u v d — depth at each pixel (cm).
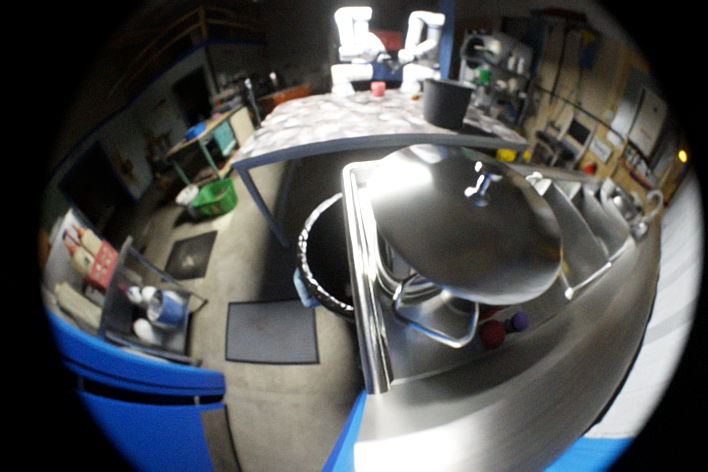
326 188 191.6
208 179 181.3
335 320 113.9
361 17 80.8
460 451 5.8
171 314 75.4
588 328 10.6
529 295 13.4
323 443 63.9
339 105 120.7
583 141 107.7
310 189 192.0
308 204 178.1
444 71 214.0
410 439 7.8
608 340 6.8
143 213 205.3
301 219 166.6
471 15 156.8
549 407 5.8
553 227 17.8
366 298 34.1
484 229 16.5
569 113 111.8
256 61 378.2
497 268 14.8
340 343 104.9
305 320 113.2
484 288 14.2
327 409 79.0
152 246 152.5
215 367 85.8
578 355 8.2
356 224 44.9
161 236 162.8
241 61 296.3
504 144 92.2
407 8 328.1
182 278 127.4
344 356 100.0
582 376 6.1
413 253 16.7
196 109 441.4
